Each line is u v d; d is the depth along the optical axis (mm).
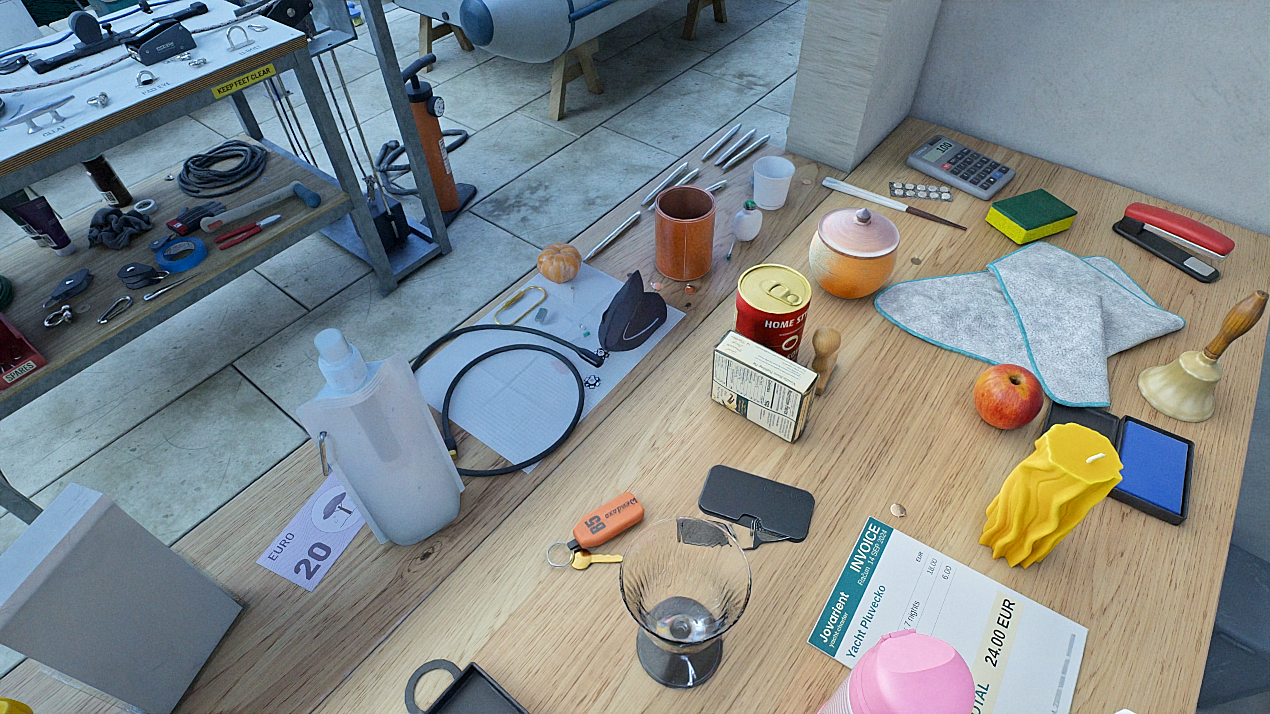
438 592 614
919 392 763
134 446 1815
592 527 638
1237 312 654
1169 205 999
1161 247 920
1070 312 796
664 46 3469
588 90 3152
